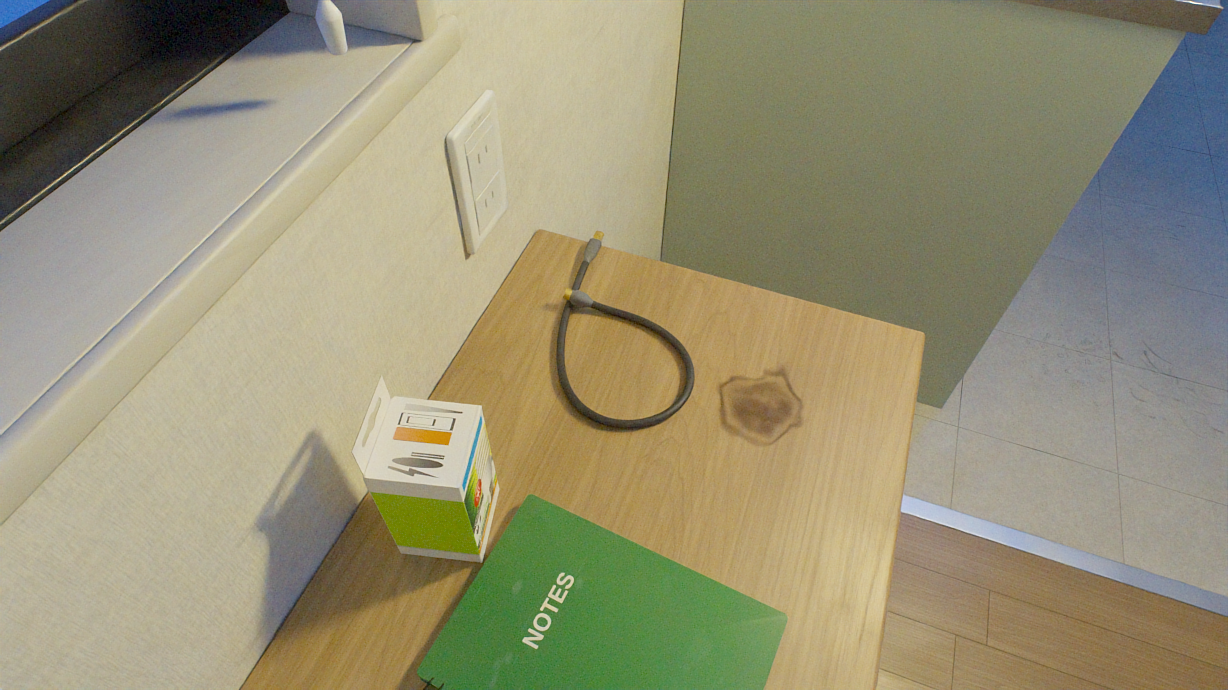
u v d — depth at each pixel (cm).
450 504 47.4
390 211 50.2
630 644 50.0
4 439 28.2
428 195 54.4
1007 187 112.5
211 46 45.5
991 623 126.0
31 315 32.1
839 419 63.0
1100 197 197.0
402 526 51.0
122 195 37.1
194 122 41.0
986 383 157.8
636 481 59.1
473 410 49.0
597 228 99.9
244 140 40.1
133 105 41.5
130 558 36.8
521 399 63.9
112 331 31.6
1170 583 130.5
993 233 119.1
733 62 113.3
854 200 123.8
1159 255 183.3
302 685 49.2
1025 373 159.7
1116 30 92.1
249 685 49.1
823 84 110.8
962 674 120.7
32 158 38.4
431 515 49.0
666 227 143.3
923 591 129.3
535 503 56.4
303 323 44.6
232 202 36.9
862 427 62.6
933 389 150.1
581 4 71.9
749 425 62.4
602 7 77.6
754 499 58.2
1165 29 90.2
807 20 104.6
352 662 50.1
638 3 88.8
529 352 67.1
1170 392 157.0
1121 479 143.8
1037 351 163.6
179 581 40.7
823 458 60.6
